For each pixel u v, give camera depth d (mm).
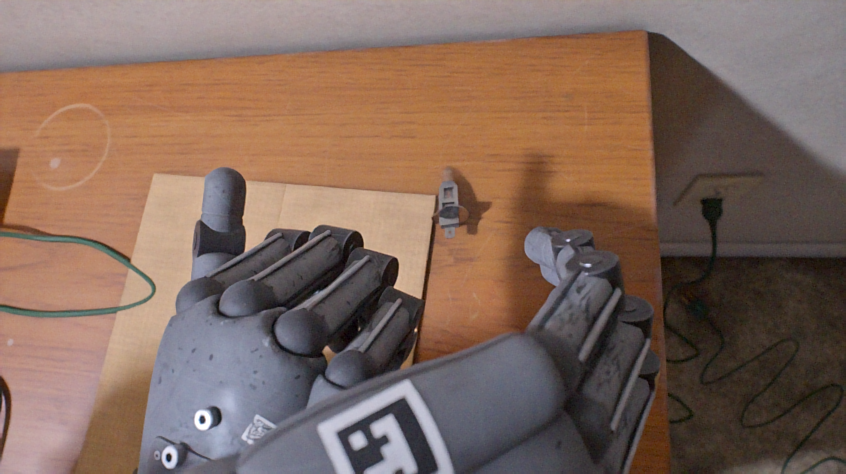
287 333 157
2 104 440
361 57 389
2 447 366
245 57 408
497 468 103
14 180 419
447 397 99
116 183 401
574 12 354
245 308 163
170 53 424
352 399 99
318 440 92
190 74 413
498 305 329
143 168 400
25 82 441
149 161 400
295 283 181
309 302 170
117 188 400
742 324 956
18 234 390
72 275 389
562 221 334
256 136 389
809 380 917
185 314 169
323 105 385
